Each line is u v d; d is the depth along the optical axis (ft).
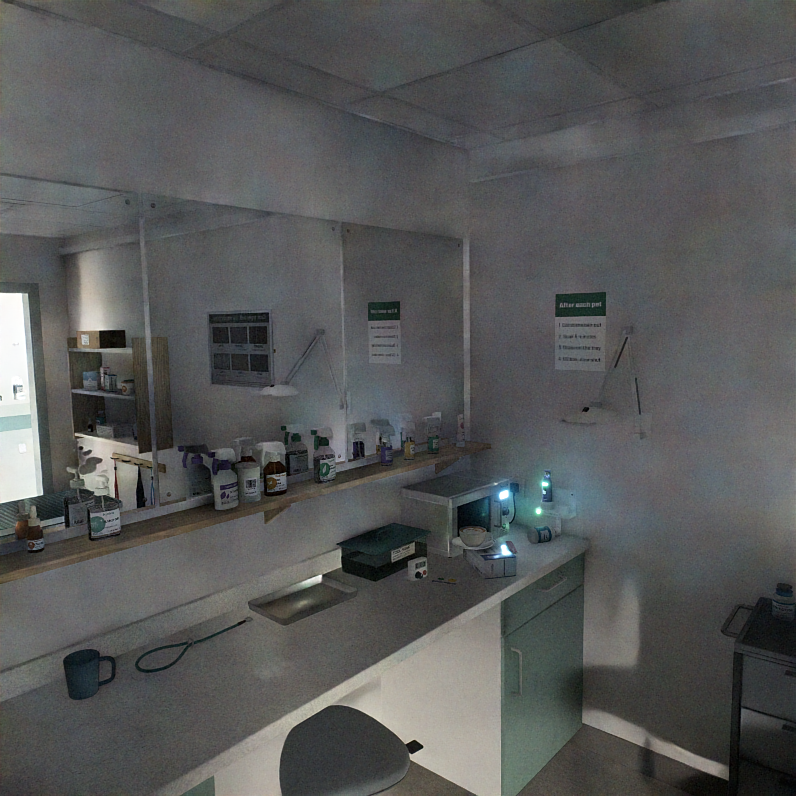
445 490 8.330
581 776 8.589
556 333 8.838
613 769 8.712
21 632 5.301
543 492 8.951
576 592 8.692
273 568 7.211
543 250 8.858
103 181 5.584
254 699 5.142
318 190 7.382
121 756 4.485
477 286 9.580
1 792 4.156
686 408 7.856
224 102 6.417
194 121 6.188
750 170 7.193
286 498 6.694
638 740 8.630
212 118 6.328
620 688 8.725
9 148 5.035
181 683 5.390
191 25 5.402
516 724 7.686
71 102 5.354
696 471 7.849
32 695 5.251
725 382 7.553
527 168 8.718
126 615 5.964
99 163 5.550
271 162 6.877
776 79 6.868
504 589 7.189
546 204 8.769
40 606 5.399
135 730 4.772
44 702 5.149
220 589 6.708
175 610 6.264
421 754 8.331
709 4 5.200
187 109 6.127
